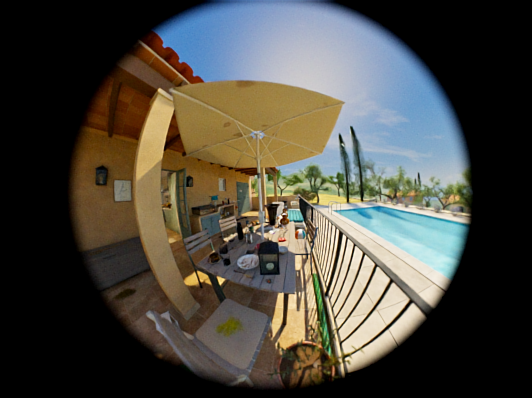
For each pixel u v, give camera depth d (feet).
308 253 3.674
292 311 1.956
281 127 2.970
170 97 1.426
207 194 10.268
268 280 1.638
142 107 1.537
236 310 1.275
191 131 1.975
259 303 2.365
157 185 1.651
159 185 1.705
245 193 19.921
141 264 2.130
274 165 6.686
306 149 4.309
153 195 1.540
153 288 1.635
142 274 1.936
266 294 2.792
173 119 3.053
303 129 2.731
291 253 2.645
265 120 2.515
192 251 2.809
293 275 1.751
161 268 1.319
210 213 8.576
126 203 2.655
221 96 1.235
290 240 3.491
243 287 3.125
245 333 0.771
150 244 1.265
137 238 2.775
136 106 1.313
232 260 2.345
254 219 14.580
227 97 1.295
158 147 1.579
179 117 1.321
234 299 2.456
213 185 11.315
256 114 2.111
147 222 1.318
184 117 1.403
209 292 2.563
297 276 3.680
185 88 0.797
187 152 3.040
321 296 2.341
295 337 1.051
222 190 13.429
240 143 4.076
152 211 1.481
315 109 1.736
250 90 1.172
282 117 2.323
